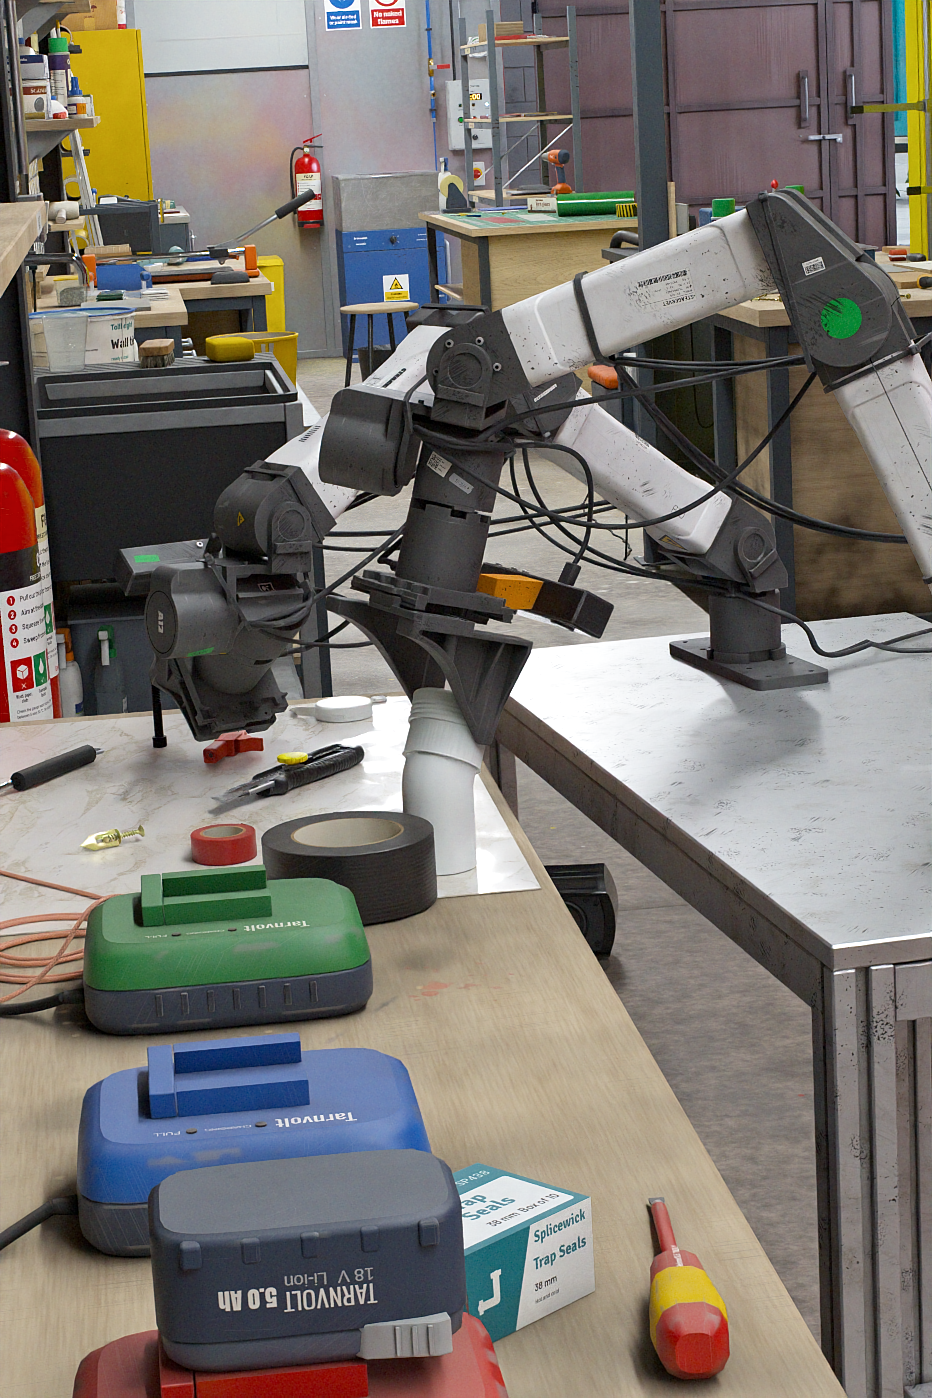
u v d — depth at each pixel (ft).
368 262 50.873
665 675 8.146
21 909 6.320
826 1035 5.616
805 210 6.121
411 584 6.250
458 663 6.300
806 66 63.198
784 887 5.954
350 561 29.318
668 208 27.457
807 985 5.719
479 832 6.765
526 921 6.038
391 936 5.983
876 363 5.991
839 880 5.984
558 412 7.519
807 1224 11.785
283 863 6.082
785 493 21.945
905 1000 5.603
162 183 51.741
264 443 17.772
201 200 51.892
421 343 7.394
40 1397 3.918
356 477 6.327
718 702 7.755
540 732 7.669
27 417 16.990
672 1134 4.770
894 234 64.089
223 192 51.913
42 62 21.437
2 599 9.641
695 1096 13.343
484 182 52.251
